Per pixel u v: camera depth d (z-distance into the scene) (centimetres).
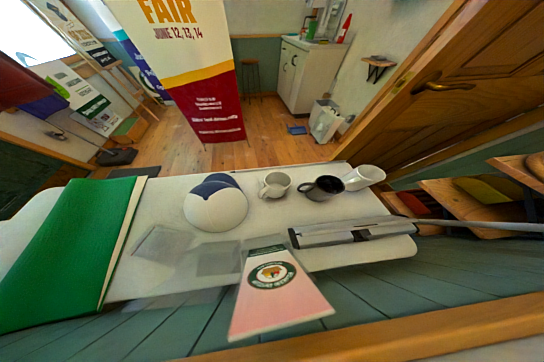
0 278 27.9
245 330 9.4
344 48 128.2
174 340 16.1
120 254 30.2
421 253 36.8
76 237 32.0
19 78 14.5
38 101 96.3
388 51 97.5
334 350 11.7
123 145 166.4
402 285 21.8
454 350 11.4
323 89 165.0
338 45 124.9
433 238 53.4
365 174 38.5
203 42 71.2
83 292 26.0
